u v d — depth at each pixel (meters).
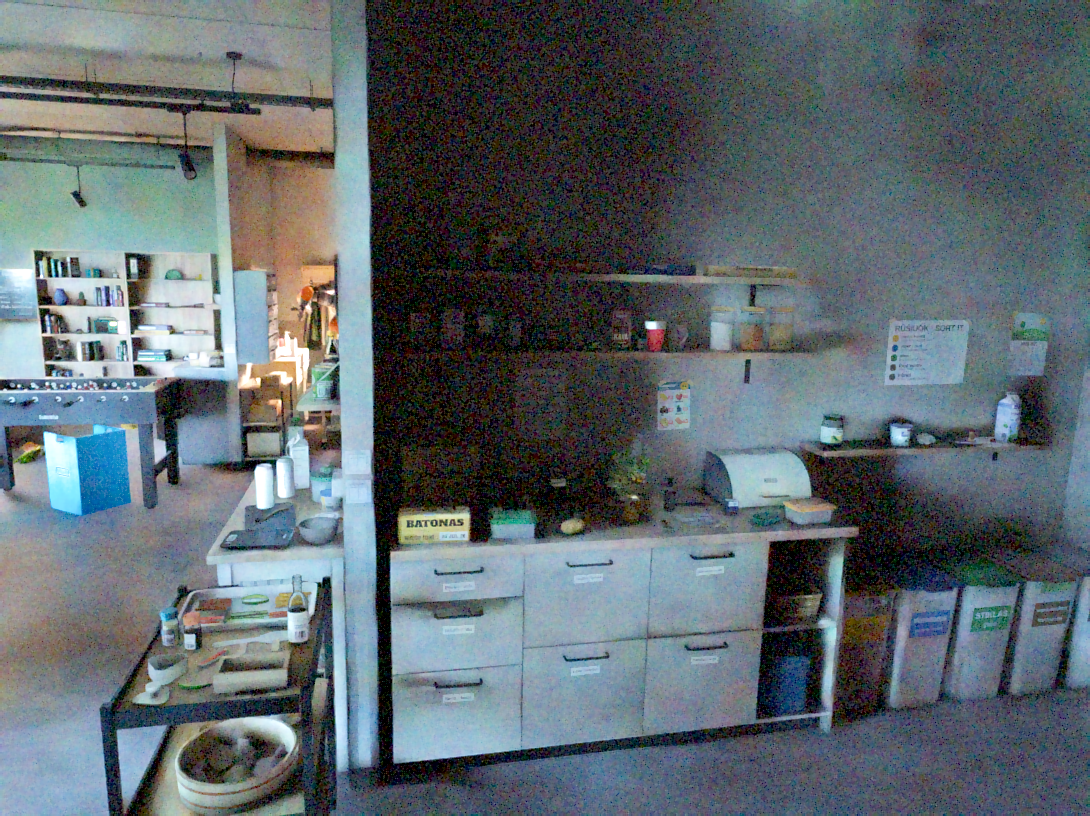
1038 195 3.508
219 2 3.476
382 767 2.837
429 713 2.700
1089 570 3.405
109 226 8.656
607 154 3.052
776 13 3.095
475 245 2.876
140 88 4.693
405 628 2.623
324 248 9.190
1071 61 3.419
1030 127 3.436
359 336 2.442
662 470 3.355
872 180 3.318
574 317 3.145
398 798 2.673
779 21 3.103
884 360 3.493
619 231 3.120
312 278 9.204
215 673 1.823
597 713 2.846
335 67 2.285
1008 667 3.451
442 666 2.678
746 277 3.133
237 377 6.784
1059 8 3.286
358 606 2.604
